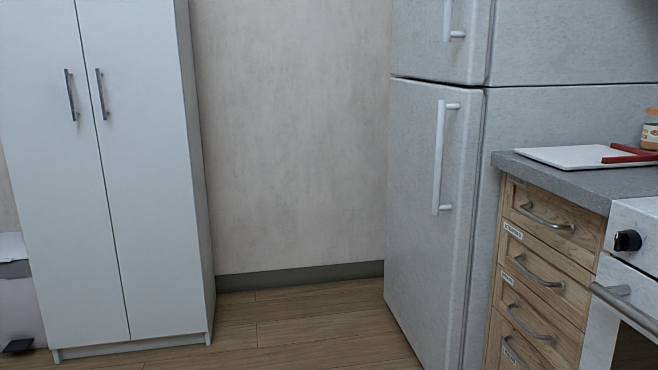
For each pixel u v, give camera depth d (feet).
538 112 4.015
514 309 4.000
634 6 3.892
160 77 4.877
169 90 4.933
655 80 4.144
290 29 6.363
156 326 5.722
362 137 7.027
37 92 4.697
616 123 4.200
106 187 5.107
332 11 6.398
